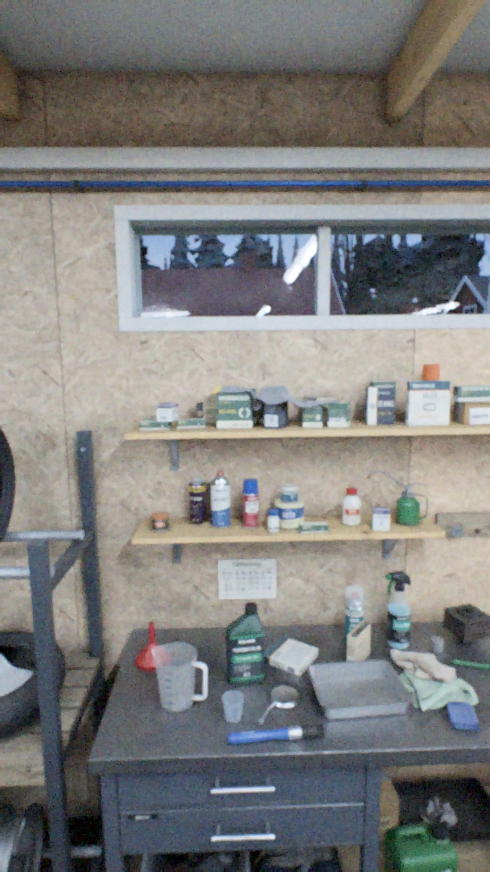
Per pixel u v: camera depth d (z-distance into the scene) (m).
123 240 1.598
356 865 1.615
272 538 1.556
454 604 1.823
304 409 1.522
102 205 1.584
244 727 1.308
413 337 1.675
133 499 1.729
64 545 1.746
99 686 1.781
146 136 1.558
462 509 1.770
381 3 1.250
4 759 1.315
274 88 1.548
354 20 1.311
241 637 1.455
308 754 1.220
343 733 1.283
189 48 1.420
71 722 1.445
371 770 1.263
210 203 1.593
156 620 1.798
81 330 1.639
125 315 1.632
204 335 1.653
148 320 1.637
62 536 1.559
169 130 1.557
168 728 1.308
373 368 1.686
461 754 1.233
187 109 1.550
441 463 1.743
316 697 1.422
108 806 1.255
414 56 1.326
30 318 1.629
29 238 1.592
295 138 1.571
